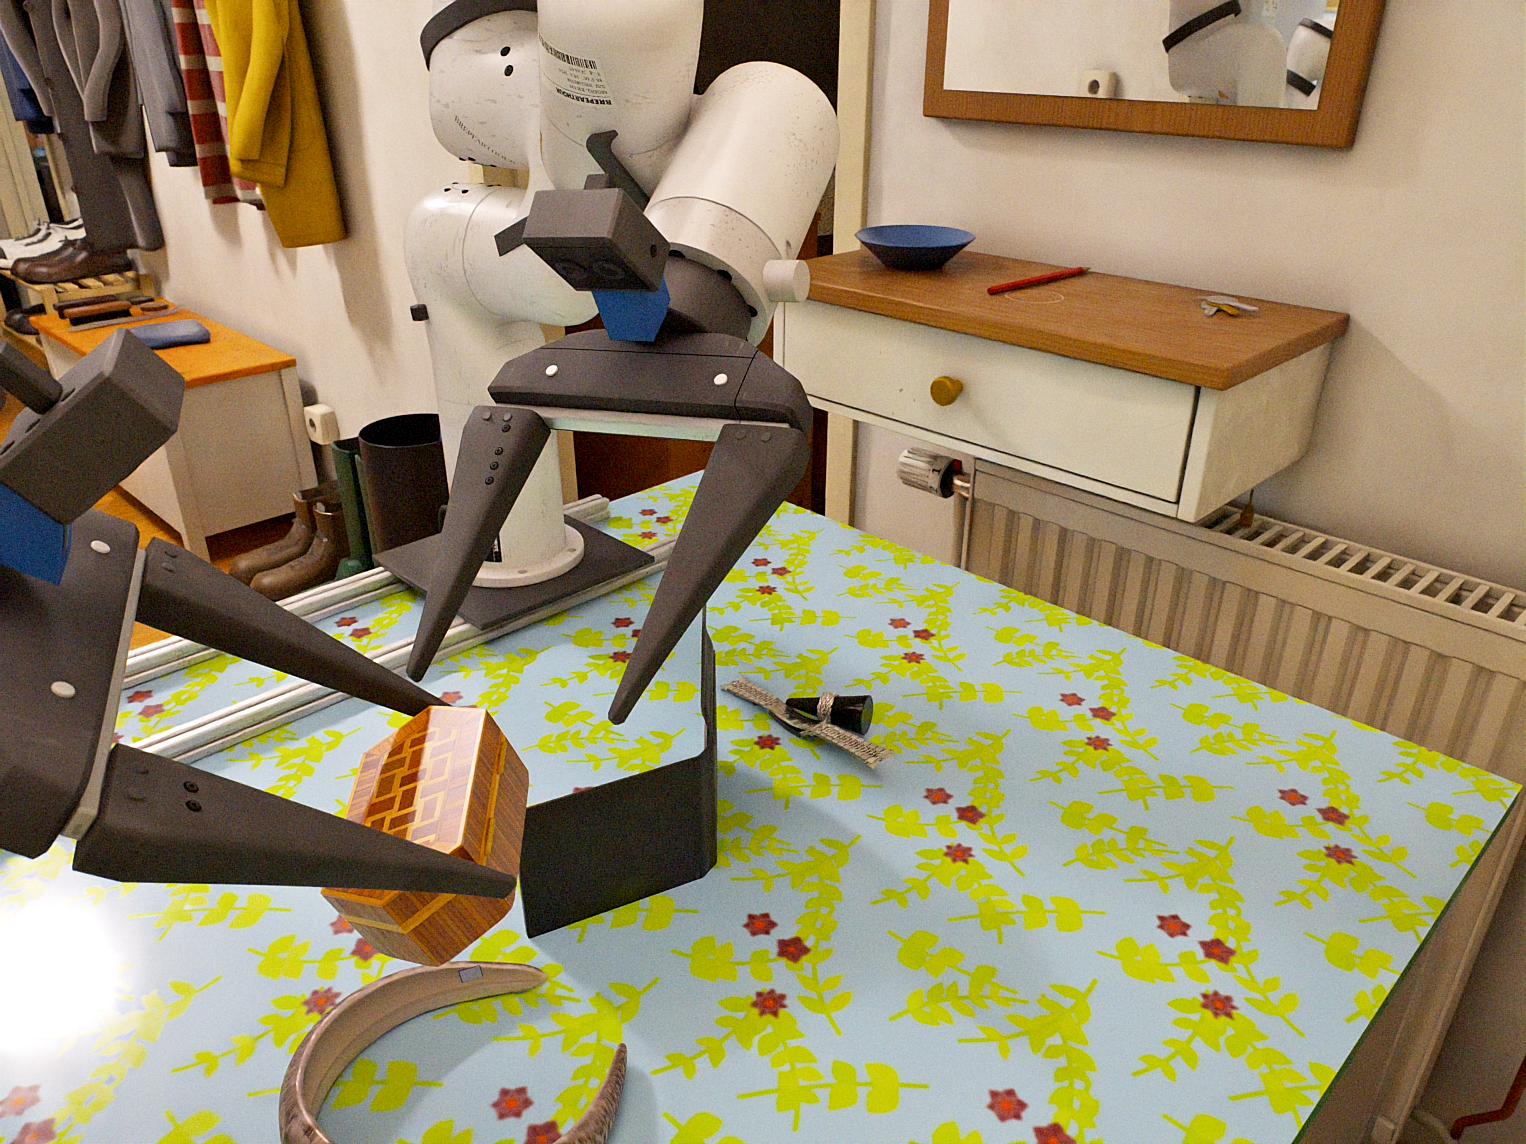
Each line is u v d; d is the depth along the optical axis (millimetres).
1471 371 967
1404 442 1024
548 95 532
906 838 697
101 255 3334
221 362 2665
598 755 774
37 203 4416
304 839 321
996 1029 566
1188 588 1115
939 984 592
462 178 1998
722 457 453
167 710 824
